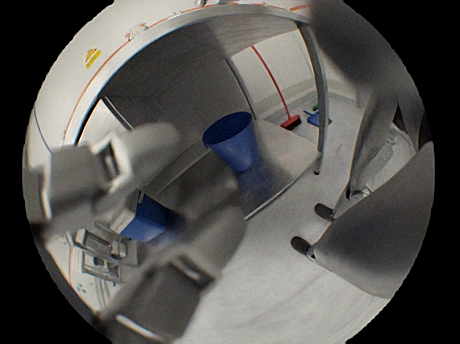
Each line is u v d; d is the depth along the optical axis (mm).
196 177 837
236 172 684
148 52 72
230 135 726
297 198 620
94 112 72
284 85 917
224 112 911
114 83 75
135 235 566
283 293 308
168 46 91
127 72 81
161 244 594
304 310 163
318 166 563
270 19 66
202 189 730
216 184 700
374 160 96
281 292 317
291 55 672
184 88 662
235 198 580
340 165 554
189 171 933
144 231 579
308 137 835
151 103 331
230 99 856
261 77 800
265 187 538
